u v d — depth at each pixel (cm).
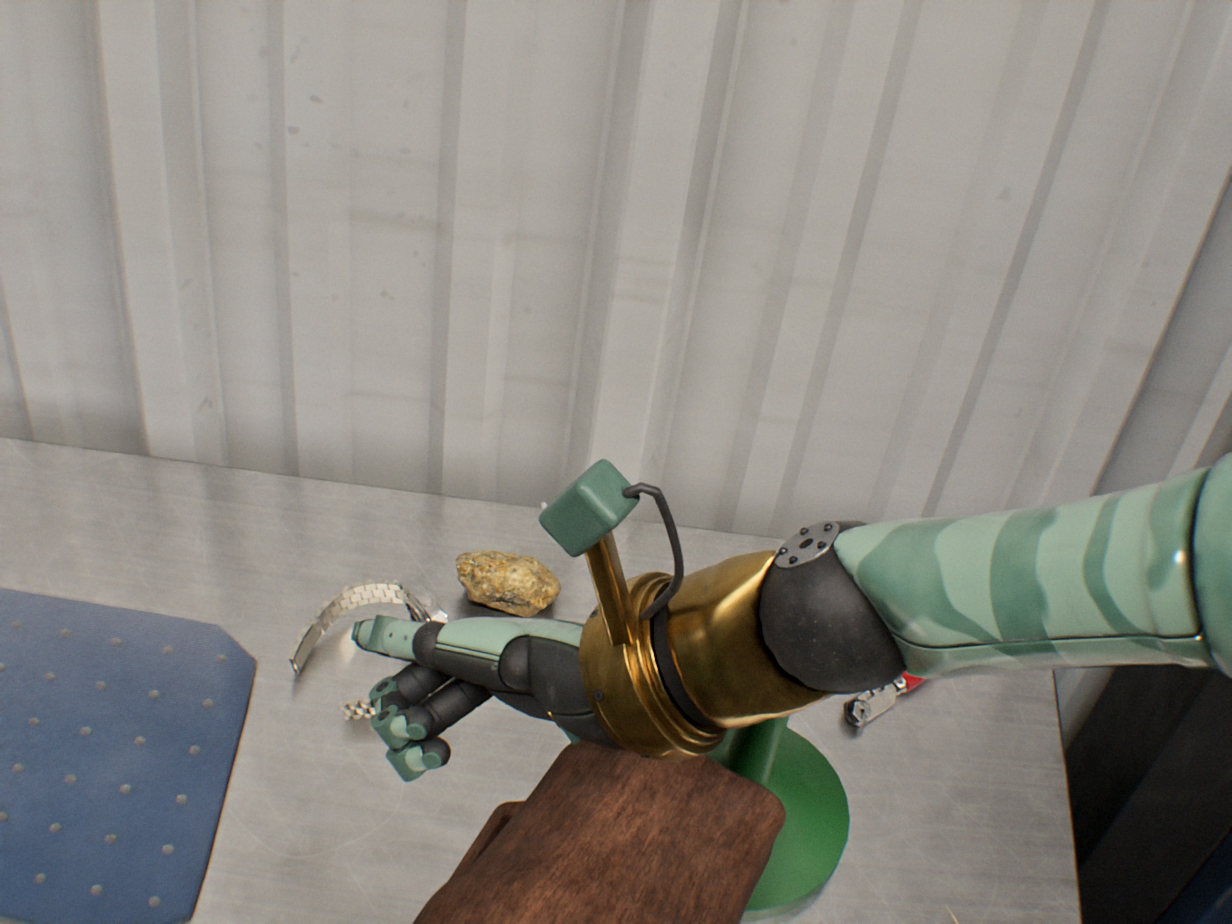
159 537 84.2
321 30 68.7
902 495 88.5
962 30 67.0
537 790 64.8
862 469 88.1
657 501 45.2
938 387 82.2
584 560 86.7
